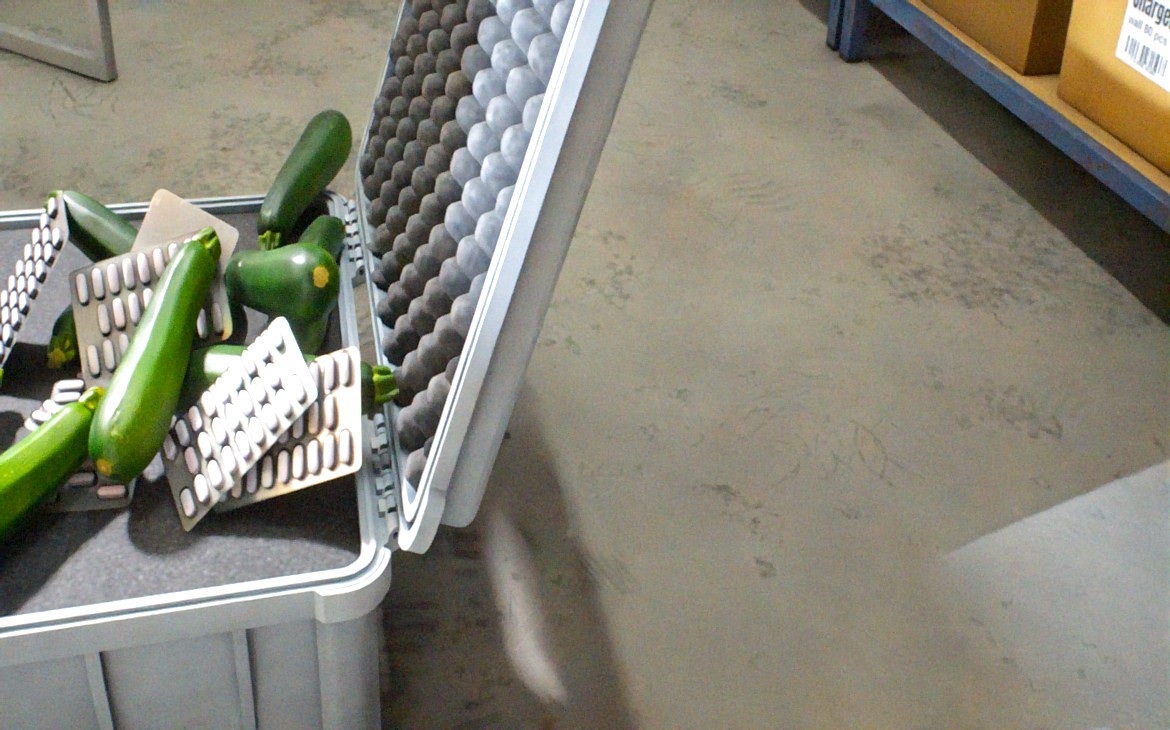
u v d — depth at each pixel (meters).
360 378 0.837
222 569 0.787
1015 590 1.062
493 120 0.768
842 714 0.939
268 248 1.090
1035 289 1.492
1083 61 1.564
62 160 1.607
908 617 1.027
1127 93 1.490
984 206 1.668
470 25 0.875
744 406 1.257
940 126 1.884
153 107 1.759
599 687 0.946
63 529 0.808
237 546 0.805
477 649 0.969
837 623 1.017
